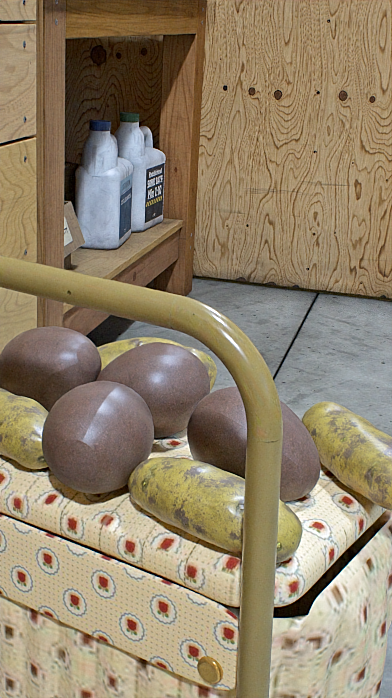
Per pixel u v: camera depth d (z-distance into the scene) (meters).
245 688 0.467
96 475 0.501
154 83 2.707
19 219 1.385
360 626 0.509
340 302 2.707
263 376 0.421
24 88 1.344
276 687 0.499
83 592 0.526
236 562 0.476
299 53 2.586
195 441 0.527
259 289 2.791
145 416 0.522
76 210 2.211
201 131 2.716
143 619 0.507
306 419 0.574
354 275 2.734
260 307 2.621
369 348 2.343
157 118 2.735
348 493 0.548
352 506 0.540
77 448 0.496
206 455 0.520
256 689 0.465
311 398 2.018
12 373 0.595
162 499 0.488
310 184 2.686
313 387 2.078
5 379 0.599
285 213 2.728
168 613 0.496
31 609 0.563
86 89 2.761
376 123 2.592
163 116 2.517
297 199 2.707
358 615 0.507
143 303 0.440
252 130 2.679
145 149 2.415
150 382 0.576
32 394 0.592
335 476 0.553
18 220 1.382
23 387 0.592
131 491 0.508
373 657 0.532
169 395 0.577
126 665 0.531
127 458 0.506
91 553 0.517
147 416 0.525
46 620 0.557
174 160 2.546
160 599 0.497
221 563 0.477
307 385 2.087
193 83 2.472
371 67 2.551
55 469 0.507
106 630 0.524
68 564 0.527
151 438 0.525
